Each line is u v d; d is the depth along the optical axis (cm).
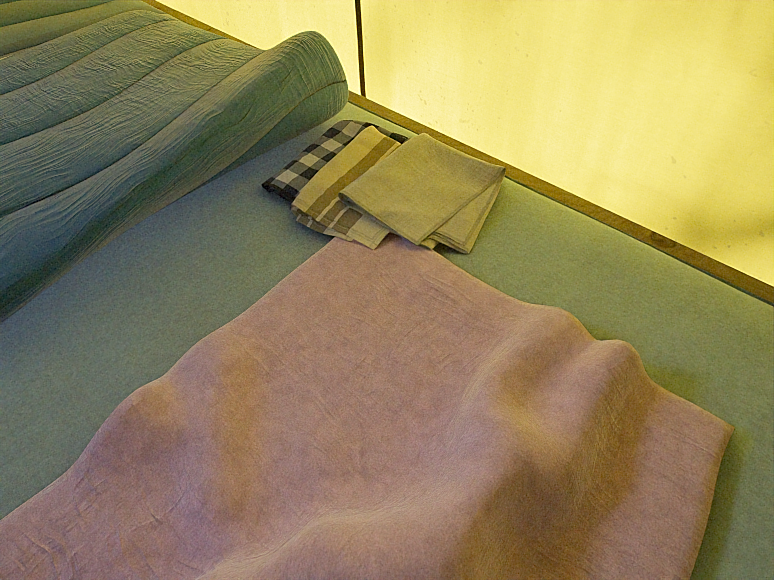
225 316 44.5
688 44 50.6
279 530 31.3
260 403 37.6
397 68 80.8
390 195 51.5
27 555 30.9
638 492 32.0
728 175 54.3
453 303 43.4
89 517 32.2
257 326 42.2
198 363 38.8
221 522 31.4
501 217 52.5
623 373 35.5
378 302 44.2
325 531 27.6
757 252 56.3
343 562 25.9
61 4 90.8
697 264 52.0
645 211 63.4
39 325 44.5
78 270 49.1
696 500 31.6
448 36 70.6
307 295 44.5
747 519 31.6
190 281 47.6
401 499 31.5
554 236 50.3
